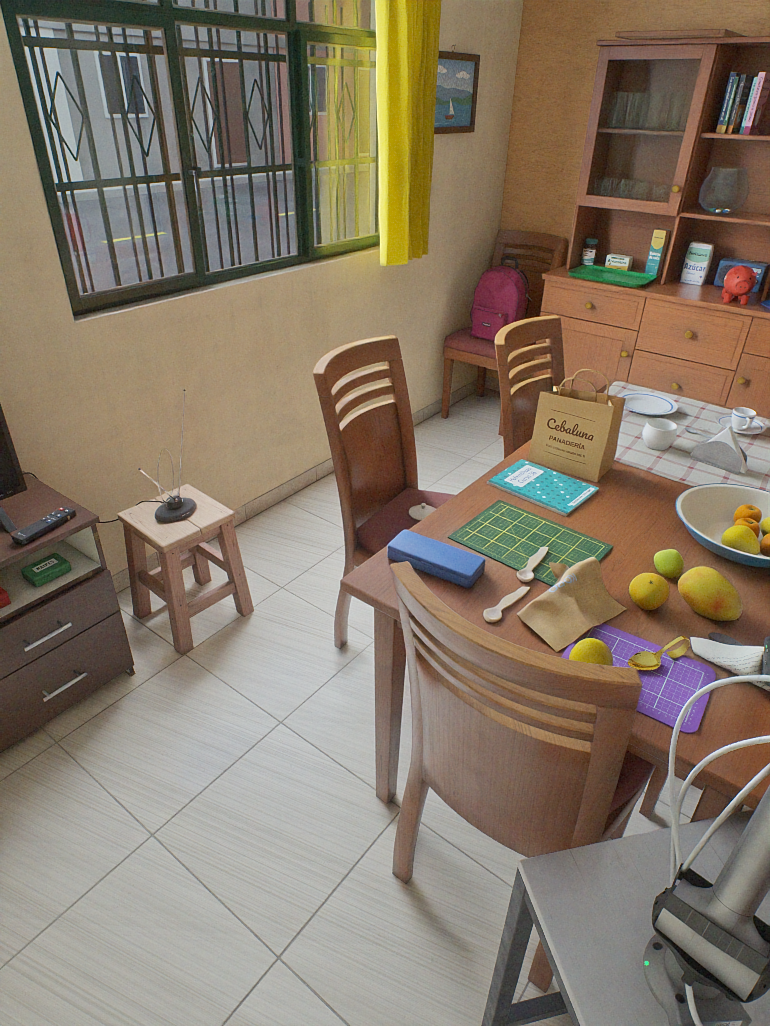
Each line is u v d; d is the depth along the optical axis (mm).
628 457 1846
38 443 2031
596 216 3404
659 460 1836
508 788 1159
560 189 3471
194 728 1954
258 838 1670
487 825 1275
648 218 3259
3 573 1843
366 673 2151
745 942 715
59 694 1898
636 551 1468
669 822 1729
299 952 1451
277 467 2951
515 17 3205
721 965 718
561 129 3346
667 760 1027
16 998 1368
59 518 1737
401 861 1545
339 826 1702
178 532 2058
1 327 1832
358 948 1460
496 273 3394
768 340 2788
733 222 3047
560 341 2262
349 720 1989
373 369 2026
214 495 2702
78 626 1869
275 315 2629
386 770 1679
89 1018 1341
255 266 2534
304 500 3052
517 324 2157
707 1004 765
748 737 1045
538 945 1342
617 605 1306
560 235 3570
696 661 1181
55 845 1645
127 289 2123
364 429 2030
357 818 1721
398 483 2202
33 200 1786
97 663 1970
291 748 1901
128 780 1803
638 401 2178
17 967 1416
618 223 3353
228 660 2189
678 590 1355
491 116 3331
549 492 1664
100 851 1634
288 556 2683
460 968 1431
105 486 2274
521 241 3646
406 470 2191
